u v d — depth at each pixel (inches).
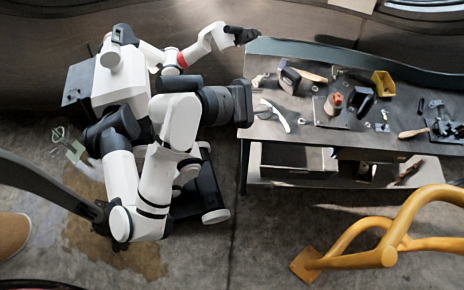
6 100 82.13
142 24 50.69
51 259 60.30
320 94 45.35
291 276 61.20
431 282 56.43
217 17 48.98
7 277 58.29
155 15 48.45
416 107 44.63
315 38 51.04
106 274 59.82
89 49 28.03
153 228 18.01
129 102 26.88
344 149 41.62
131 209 18.37
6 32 51.23
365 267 29.17
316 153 67.40
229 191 73.41
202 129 83.23
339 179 64.19
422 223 64.92
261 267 62.85
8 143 81.67
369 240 64.44
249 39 41.01
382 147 40.02
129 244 65.19
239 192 72.76
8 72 65.48
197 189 66.25
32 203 69.14
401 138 40.04
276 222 68.89
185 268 62.67
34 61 59.78
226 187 73.99
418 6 38.71
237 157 78.46
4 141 82.18
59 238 63.82
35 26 48.47
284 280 60.73
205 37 37.08
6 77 68.03
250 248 65.53
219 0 44.82
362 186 62.96
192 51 37.97
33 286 54.20
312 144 42.67
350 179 64.08
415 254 60.24
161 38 54.94
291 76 41.60
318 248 64.72
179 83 18.49
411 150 39.59
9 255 59.93
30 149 80.16
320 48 46.52
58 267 59.25
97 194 72.34
